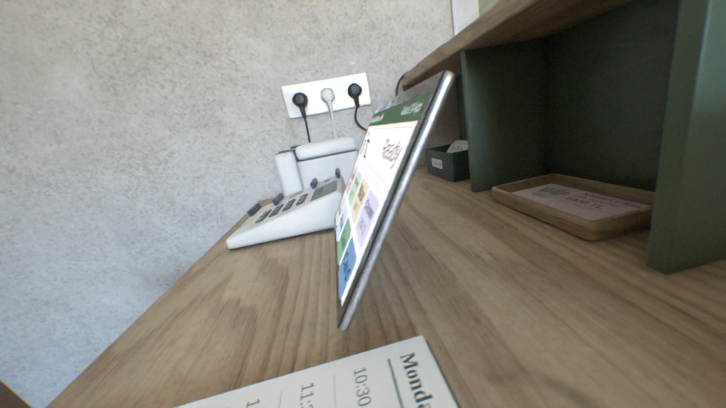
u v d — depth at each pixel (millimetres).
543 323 189
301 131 755
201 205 767
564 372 154
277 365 196
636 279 214
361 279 177
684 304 183
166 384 197
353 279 187
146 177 725
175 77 676
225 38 670
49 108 653
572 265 244
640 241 261
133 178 721
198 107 701
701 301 183
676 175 191
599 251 257
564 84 430
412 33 733
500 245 300
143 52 652
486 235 329
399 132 199
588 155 416
